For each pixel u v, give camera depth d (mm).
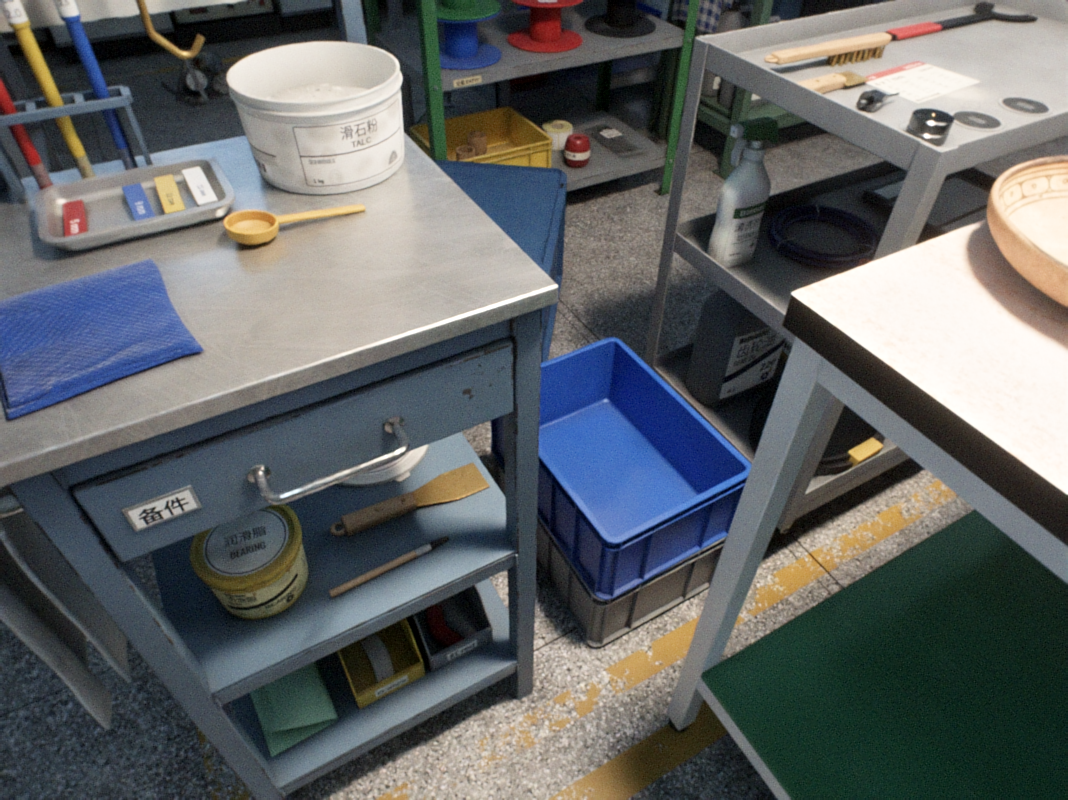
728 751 1147
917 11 1268
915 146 826
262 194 733
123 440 502
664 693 1214
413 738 1154
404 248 664
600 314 1979
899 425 550
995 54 1140
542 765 1127
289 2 3517
